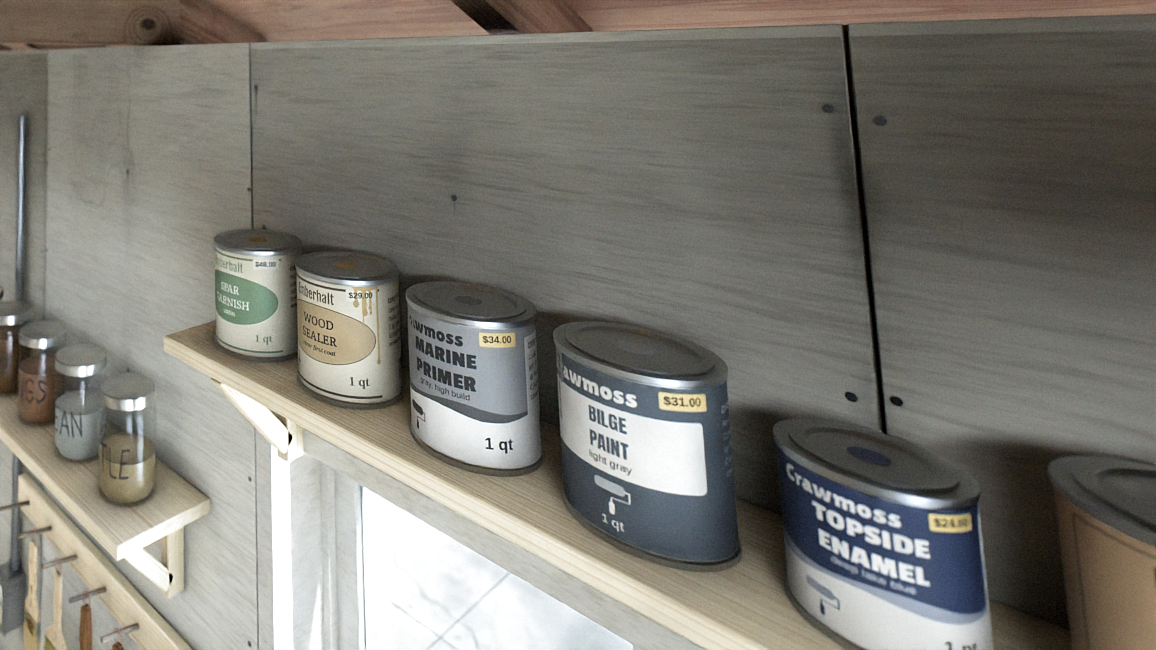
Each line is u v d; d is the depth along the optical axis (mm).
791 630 407
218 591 979
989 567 433
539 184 662
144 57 1192
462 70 730
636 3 846
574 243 634
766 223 528
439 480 555
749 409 530
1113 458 400
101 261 1266
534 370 581
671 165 578
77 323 1321
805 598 416
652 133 590
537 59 669
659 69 589
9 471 1513
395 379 683
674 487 461
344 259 753
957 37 456
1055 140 422
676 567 456
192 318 1055
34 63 1523
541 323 654
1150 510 331
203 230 1046
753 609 422
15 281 1492
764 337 525
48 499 1355
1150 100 396
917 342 463
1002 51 440
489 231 698
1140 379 394
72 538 1254
